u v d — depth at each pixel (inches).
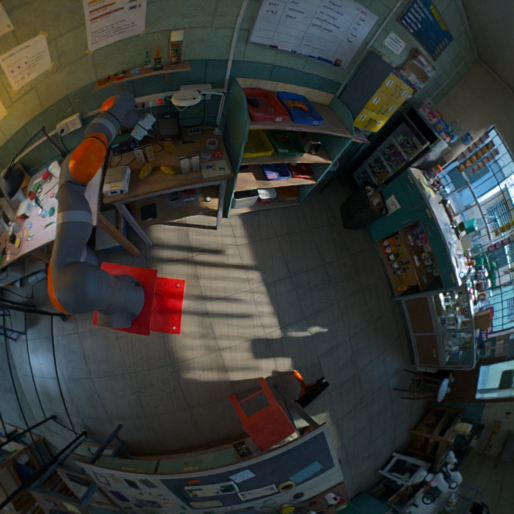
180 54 19.86
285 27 19.92
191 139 38.27
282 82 35.09
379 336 68.15
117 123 20.31
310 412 51.50
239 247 64.47
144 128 27.65
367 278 75.47
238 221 67.48
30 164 19.26
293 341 58.86
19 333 24.36
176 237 59.61
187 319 52.66
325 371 57.93
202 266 59.08
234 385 49.57
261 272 63.71
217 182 39.48
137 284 31.14
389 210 67.46
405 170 57.52
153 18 10.38
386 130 60.41
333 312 66.02
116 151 30.59
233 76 30.66
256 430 32.20
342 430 50.79
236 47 23.64
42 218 22.63
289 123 34.70
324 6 13.33
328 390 55.78
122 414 35.59
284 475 20.01
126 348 44.26
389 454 47.70
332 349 61.29
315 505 15.46
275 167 58.32
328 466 22.00
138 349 45.38
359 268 75.84
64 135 22.30
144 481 11.98
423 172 56.31
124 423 34.38
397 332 71.47
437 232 49.22
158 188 32.38
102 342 42.17
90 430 26.79
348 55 27.30
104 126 17.82
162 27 13.51
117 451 23.53
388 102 34.51
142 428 35.91
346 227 79.23
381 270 79.45
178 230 60.53
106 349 41.91
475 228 87.85
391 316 73.13
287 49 24.72
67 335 37.89
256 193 63.40
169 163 34.73
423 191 50.77
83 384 34.21
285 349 57.33
